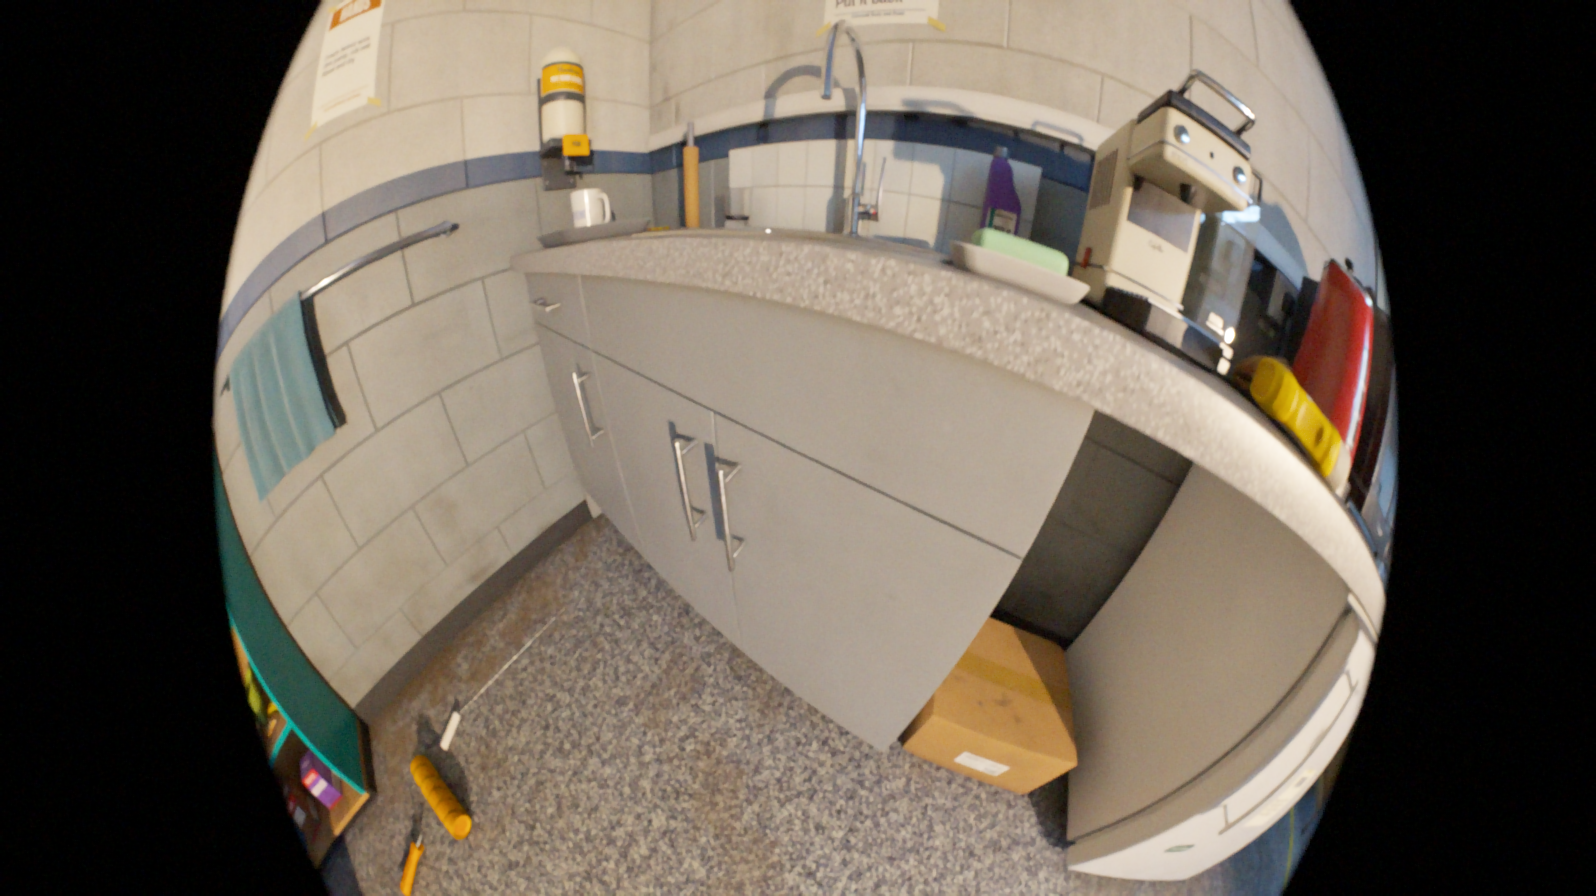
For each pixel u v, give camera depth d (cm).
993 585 27.2
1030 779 49.1
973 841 47.8
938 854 47.0
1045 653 61.4
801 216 77.5
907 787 59.4
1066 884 33.4
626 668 75.2
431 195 37.9
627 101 78.9
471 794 35.6
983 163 51.0
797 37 57.7
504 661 64.9
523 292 71.3
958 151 52.6
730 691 75.9
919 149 56.6
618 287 42.7
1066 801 48.7
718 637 87.5
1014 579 83.0
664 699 71.3
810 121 66.3
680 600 95.0
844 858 48.1
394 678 38.8
